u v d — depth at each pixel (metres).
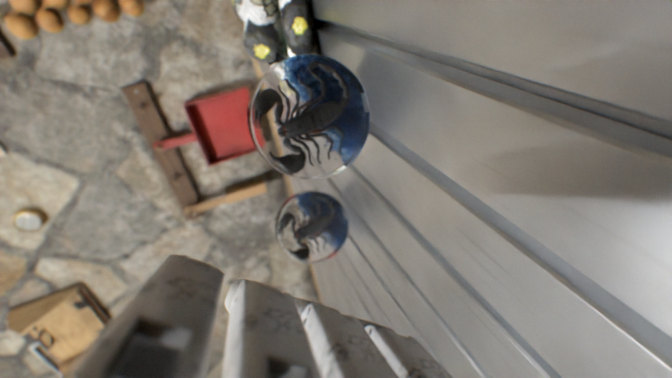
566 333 0.133
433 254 0.220
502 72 0.120
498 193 0.142
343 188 0.358
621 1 0.080
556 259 0.134
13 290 1.199
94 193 1.157
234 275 1.531
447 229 0.190
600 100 0.092
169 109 1.131
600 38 0.087
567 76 0.098
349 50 0.229
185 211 1.240
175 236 1.340
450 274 0.206
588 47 0.090
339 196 0.385
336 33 0.250
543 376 0.156
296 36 0.266
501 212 0.144
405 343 0.092
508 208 0.139
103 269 1.288
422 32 0.152
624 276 0.103
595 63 0.090
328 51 0.265
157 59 1.057
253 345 0.057
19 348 1.301
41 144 1.037
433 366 0.084
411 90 0.176
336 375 0.066
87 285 1.291
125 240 1.271
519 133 0.121
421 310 0.269
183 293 0.064
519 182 0.129
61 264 1.220
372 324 0.109
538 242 0.142
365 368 0.066
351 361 0.067
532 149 0.118
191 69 1.104
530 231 0.132
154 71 1.069
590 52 0.090
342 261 0.496
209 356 1.695
